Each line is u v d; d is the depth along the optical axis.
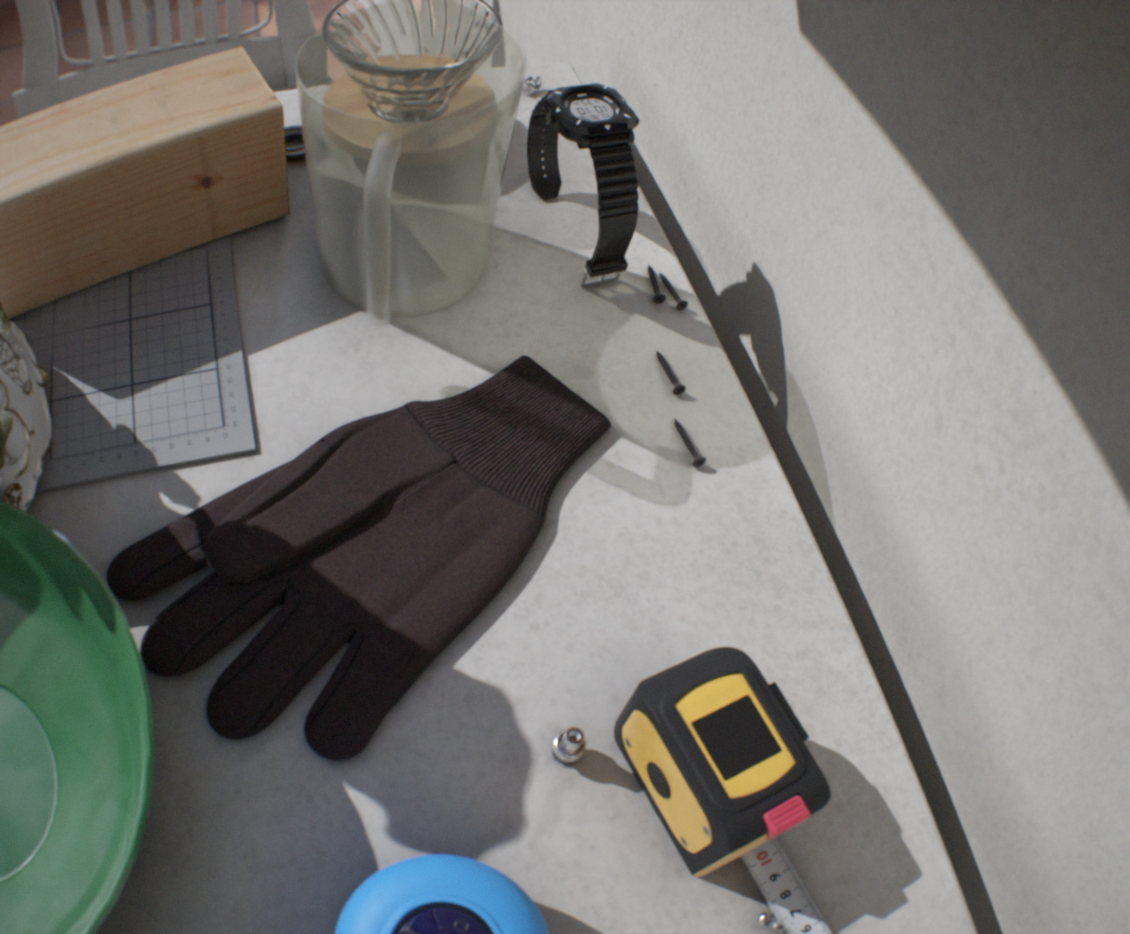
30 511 0.454
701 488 0.519
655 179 0.721
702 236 0.665
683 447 0.532
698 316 0.587
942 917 0.403
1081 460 0.360
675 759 0.375
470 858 0.398
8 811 0.364
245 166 0.532
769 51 0.524
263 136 0.523
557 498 0.504
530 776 0.422
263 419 0.505
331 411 0.514
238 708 0.409
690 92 0.633
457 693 0.440
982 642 0.444
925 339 0.451
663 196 0.713
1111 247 0.320
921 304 0.448
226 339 0.527
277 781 0.403
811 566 0.502
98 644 0.389
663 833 0.415
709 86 0.605
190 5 1.024
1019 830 0.425
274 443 0.498
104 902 0.295
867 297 0.492
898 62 0.417
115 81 1.053
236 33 1.072
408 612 0.448
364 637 0.439
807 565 0.502
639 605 0.477
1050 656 0.395
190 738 0.407
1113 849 0.357
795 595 0.491
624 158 0.524
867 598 0.545
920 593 0.492
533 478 0.498
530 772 0.423
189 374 0.511
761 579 0.494
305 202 0.599
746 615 0.481
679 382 0.557
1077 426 0.359
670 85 0.659
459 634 0.456
